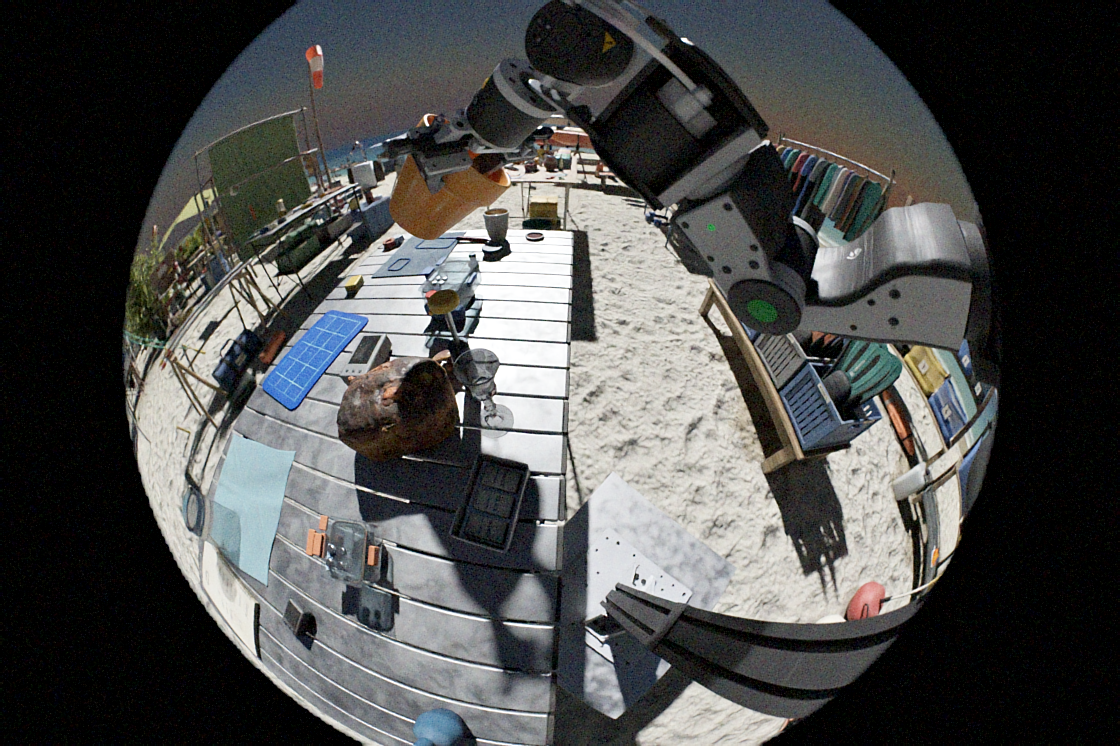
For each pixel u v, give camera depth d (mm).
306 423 330
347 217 2180
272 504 223
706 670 89
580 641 337
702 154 134
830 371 761
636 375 1409
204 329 1492
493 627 192
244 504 201
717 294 1549
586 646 329
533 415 384
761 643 77
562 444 355
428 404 299
